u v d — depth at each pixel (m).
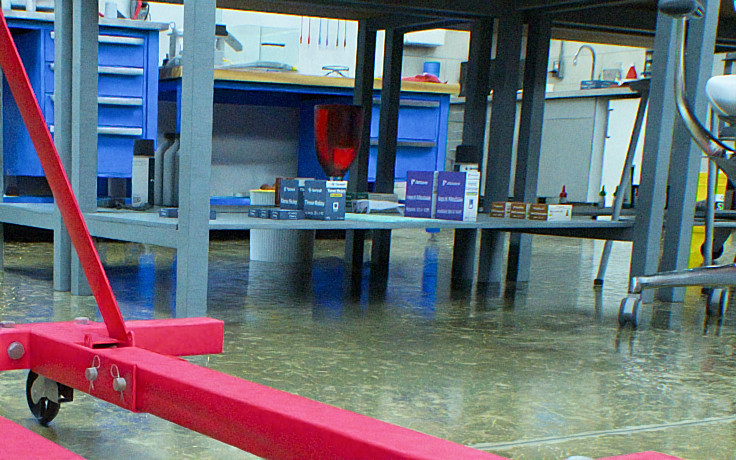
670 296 3.147
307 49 5.869
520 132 3.585
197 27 2.345
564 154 8.158
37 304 2.783
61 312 2.643
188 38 2.367
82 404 1.636
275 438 0.995
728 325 2.673
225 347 2.182
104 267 3.824
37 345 1.411
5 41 1.272
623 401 1.744
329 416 0.968
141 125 4.862
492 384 1.861
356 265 4.127
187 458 1.346
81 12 2.828
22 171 4.885
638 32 3.837
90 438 1.434
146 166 3.387
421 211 3.091
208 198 2.436
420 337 2.370
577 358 2.143
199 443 1.421
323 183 2.801
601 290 3.422
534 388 1.834
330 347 2.211
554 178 8.256
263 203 4.178
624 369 2.033
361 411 1.630
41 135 1.301
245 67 5.165
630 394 1.801
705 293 3.368
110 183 5.528
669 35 2.947
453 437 1.483
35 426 1.493
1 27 1.264
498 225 2.896
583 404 1.715
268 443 1.004
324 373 1.927
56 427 1.490
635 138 3.487
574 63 8.404
